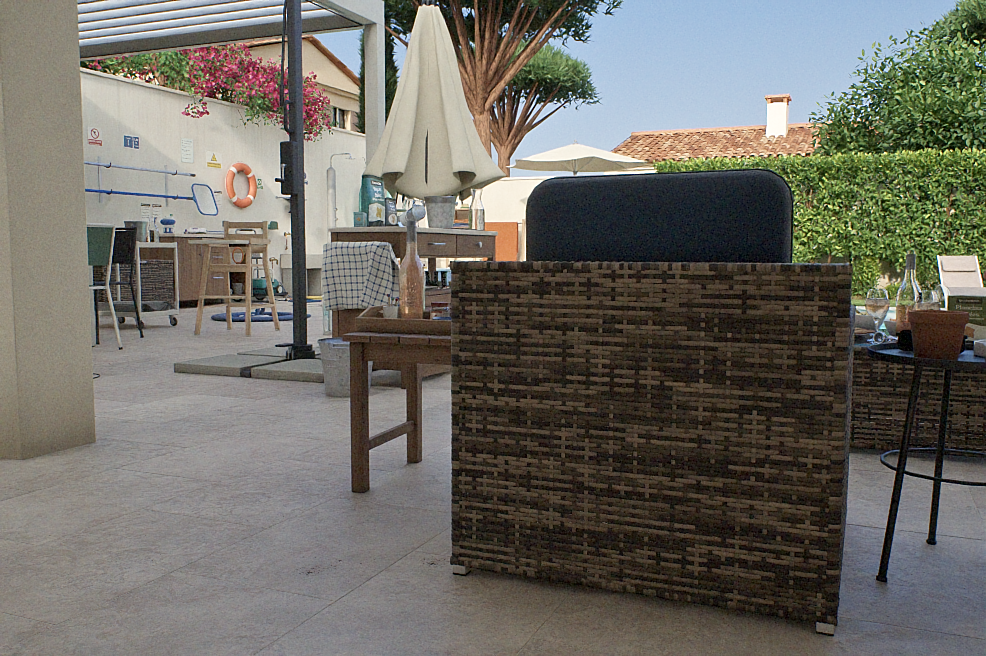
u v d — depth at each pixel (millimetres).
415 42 6289
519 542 1772
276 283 11806
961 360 1783
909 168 12935
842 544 1833
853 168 13181
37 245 2855
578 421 1698
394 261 4177
